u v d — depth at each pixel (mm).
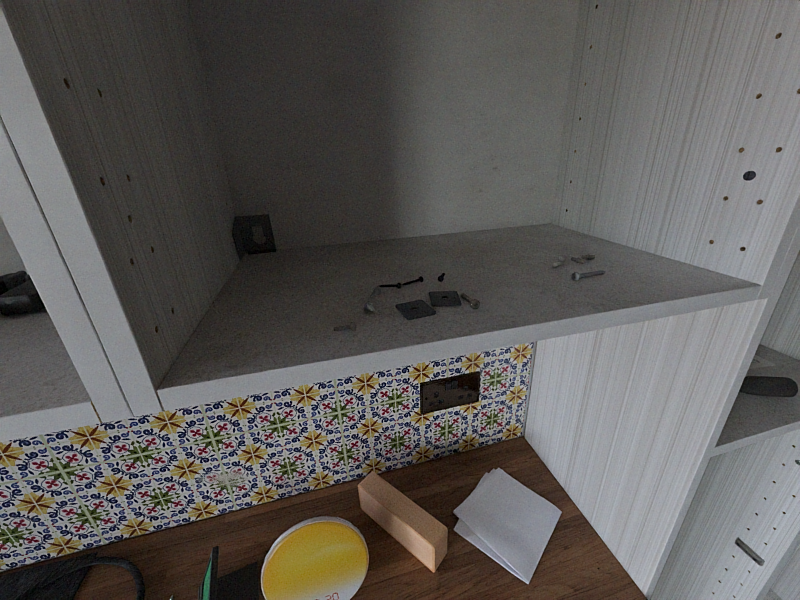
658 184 450
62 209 178
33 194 173
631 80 468
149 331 229
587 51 532
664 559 551
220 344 279
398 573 626
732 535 795
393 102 517
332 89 489
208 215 386
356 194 552
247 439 688
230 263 450
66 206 178
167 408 233
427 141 551
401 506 663
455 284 386
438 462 845
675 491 504
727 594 824
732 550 799
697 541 879
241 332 297
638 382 541
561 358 718
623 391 572
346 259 489
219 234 418
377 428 768
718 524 822
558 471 782
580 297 342
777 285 364
